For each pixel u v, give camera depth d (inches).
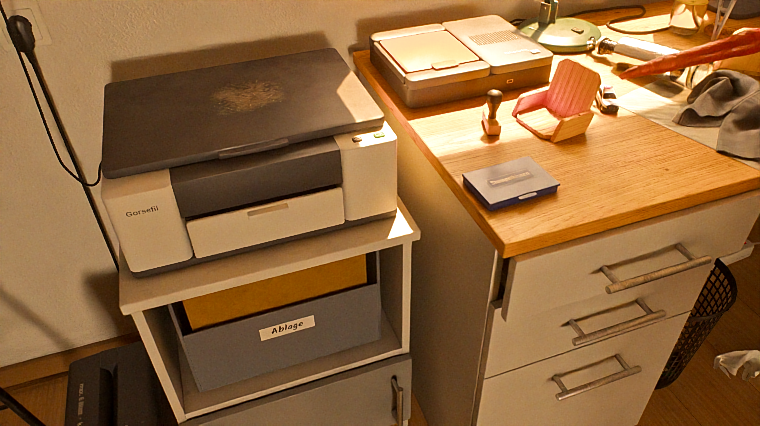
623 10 52.48
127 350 43.76
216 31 43.94
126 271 34.09
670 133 35.94
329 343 43.94
